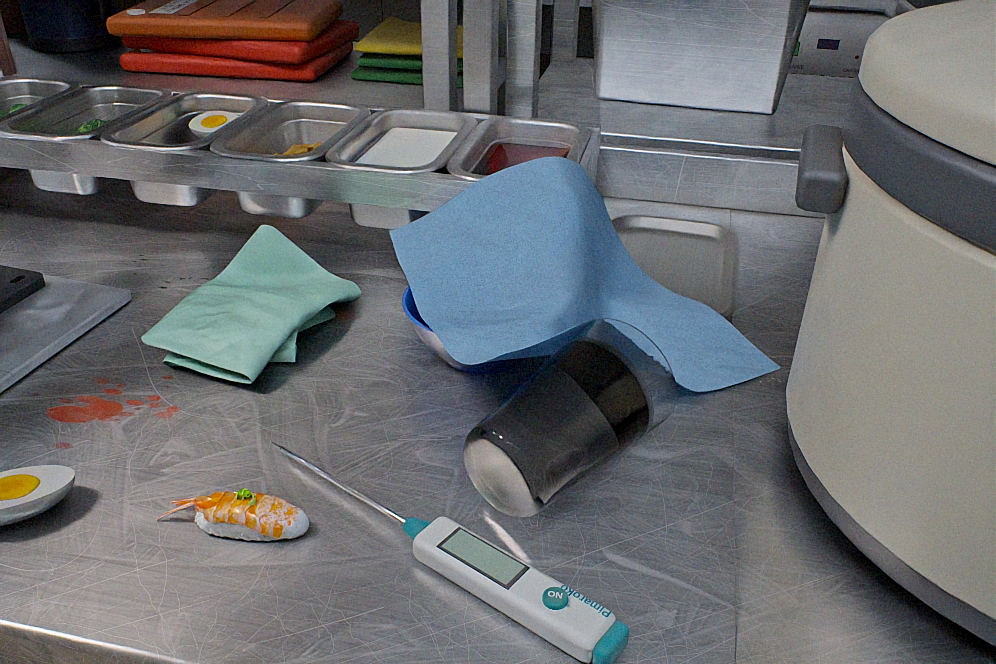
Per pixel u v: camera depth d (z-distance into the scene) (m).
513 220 0.682
